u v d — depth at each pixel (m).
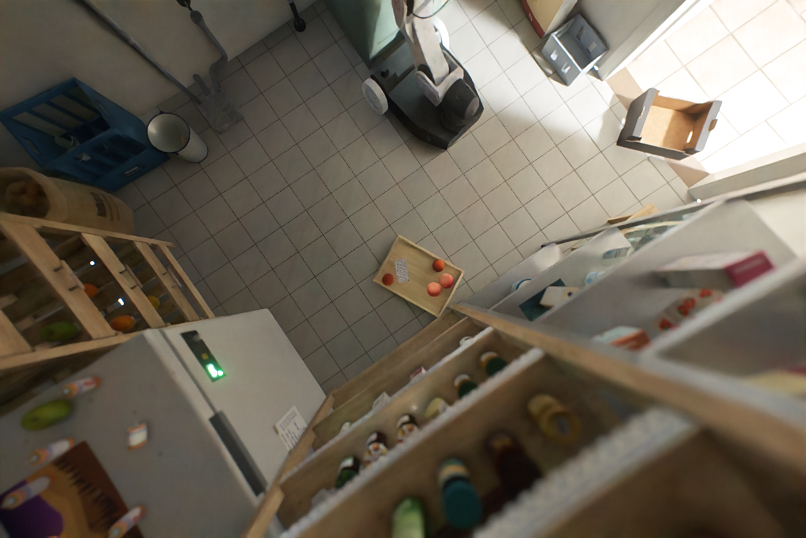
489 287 1.690
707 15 1.856
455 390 0.937
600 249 1.238
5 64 1.405
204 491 0.901
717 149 1.826
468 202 1.812
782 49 1.846
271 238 1.802
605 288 0.831
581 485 0.338
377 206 1.811
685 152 1.751
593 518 0.322
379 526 0.611
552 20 1.730
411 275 1.779
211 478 0.902
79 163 1.562
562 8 1.678
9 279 1.140
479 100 1.665
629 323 0.827
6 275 1.140
